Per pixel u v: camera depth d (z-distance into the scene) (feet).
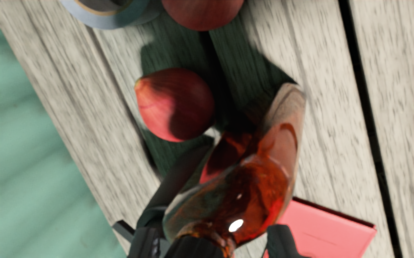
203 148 1.109
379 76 0.903
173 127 0.915
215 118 1.120
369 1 0.835
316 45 0.920
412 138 0.945
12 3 1.180
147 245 0.468
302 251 1.205
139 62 1.120
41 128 1.421
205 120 0.956
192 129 0.941
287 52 0.952
